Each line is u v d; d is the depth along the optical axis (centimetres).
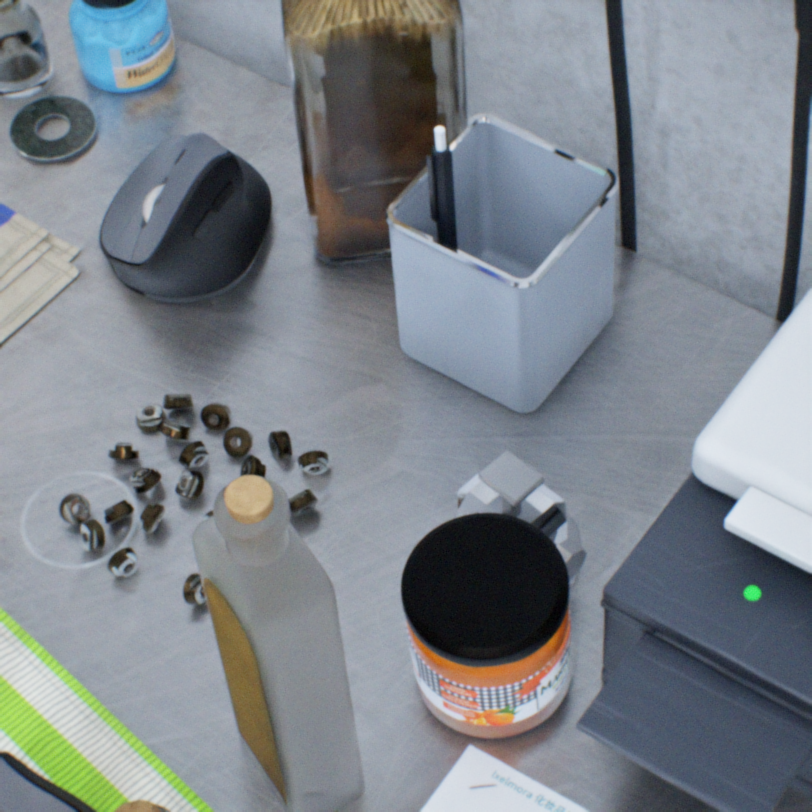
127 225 108.9
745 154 105.3
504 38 109.9
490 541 90.2
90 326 108.6
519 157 102.4
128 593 99.6
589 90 108.8
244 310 108.6
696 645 88.1
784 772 85.7
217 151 104.8
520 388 102.1
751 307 113.4
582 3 104.6
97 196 113.5
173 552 100.7
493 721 92.5
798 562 87.2
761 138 103.8
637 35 103.9
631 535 99.8
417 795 93.0
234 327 108.0
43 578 100.3
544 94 111.1
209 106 116.6
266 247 110.8
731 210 108.8
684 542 90.5
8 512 102.5
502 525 90.6
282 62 122.9
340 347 106.9
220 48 125.6
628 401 104.0
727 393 103.9
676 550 90.3
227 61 118.4
